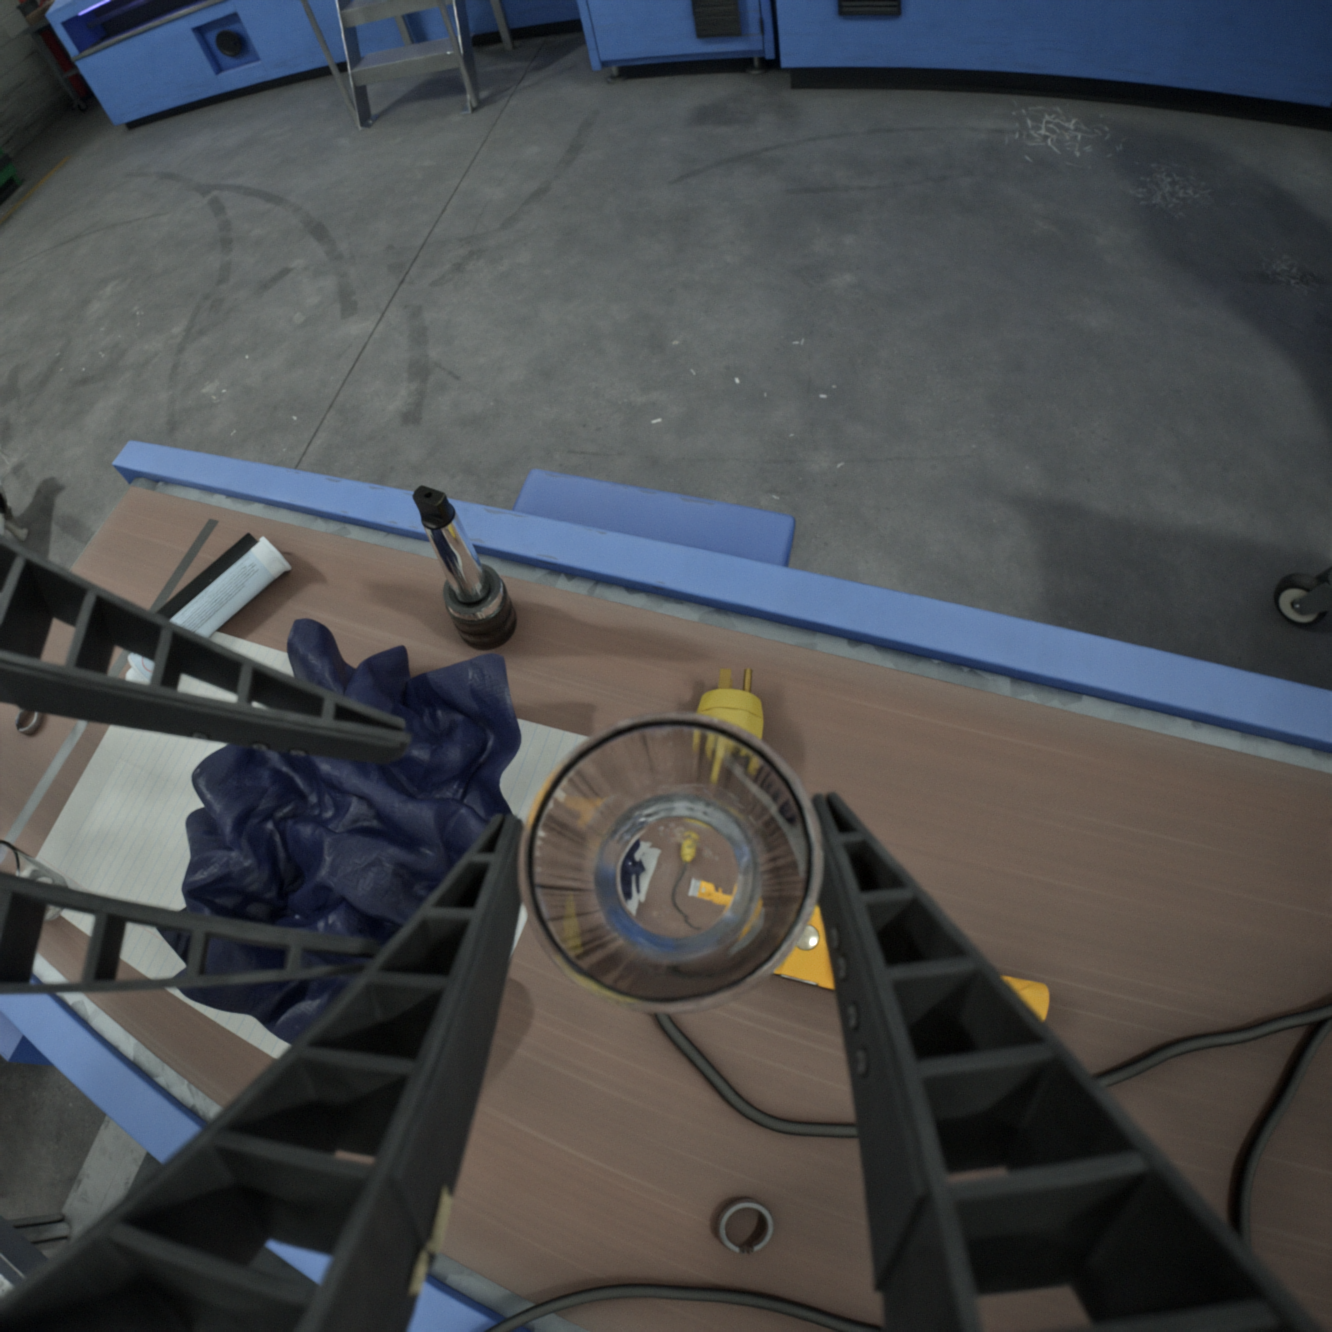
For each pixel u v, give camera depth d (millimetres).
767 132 2003
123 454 749
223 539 623
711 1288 219
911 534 1152
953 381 1279
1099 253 1276
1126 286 1199
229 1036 380
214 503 665
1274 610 750
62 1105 1105
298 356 2145
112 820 498
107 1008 414
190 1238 66
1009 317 1299
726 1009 300
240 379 2187
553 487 546
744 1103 266
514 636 470
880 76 1909
